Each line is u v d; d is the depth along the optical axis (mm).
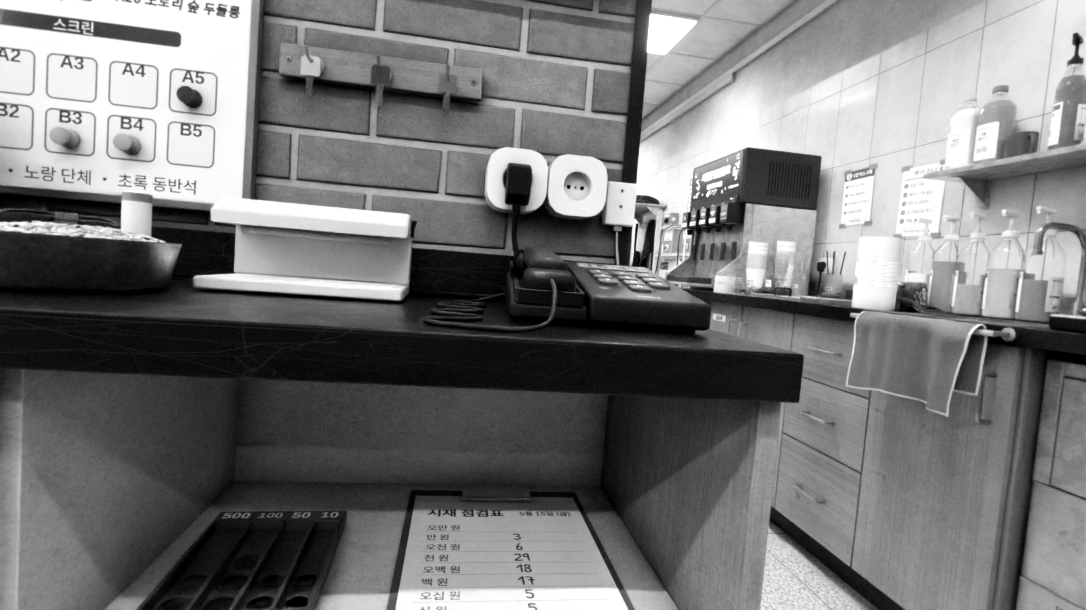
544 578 506
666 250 3882
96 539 410
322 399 685
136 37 633
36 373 339
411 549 539
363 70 673
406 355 323
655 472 559
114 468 427
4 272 356
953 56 2103
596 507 679
